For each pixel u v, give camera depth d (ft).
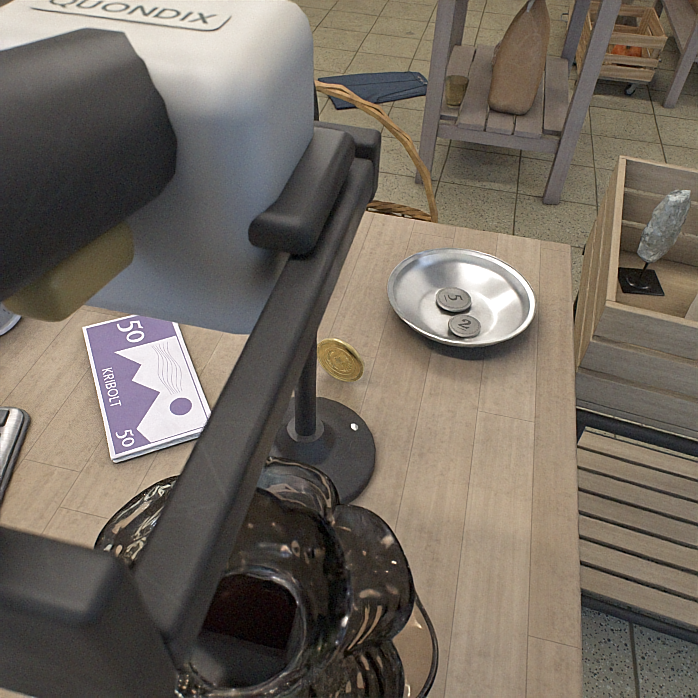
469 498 1.366
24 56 0.325
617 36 9.514
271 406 0.367
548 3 13.416
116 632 0.210
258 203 0.438
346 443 1.400
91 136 0.322
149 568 0.292
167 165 0.401
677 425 2.833
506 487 1.389
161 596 0.283
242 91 0.382
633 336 2.594
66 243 0.320
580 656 1.146
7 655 0.239
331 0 13.012
